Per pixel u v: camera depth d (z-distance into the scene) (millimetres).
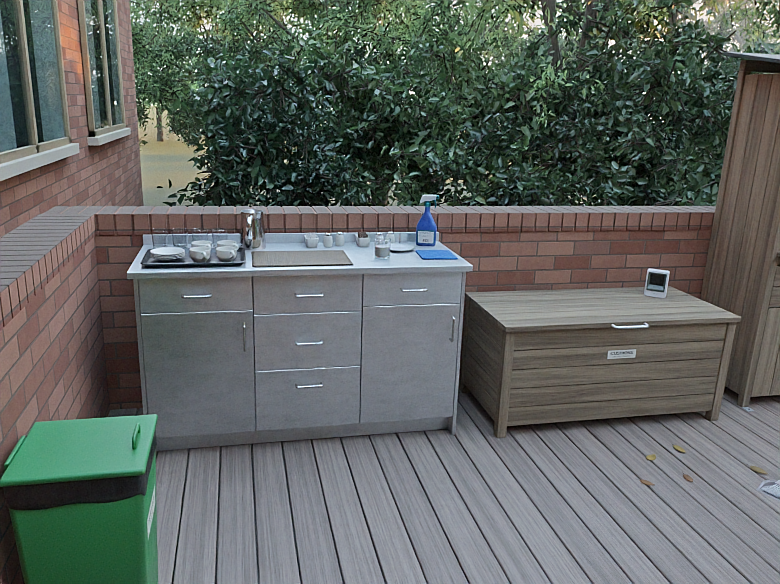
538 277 3891
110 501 1874
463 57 9974
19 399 2115
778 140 3538
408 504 2808
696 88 7589
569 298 3724
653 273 3787
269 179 8404
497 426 3378
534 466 3140
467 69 13519
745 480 3080
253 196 8337
